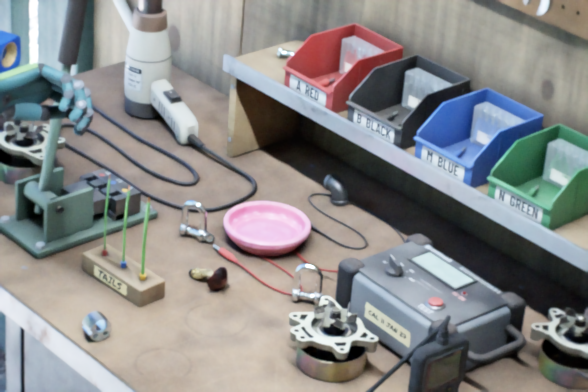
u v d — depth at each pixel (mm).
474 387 2154
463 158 2340
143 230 2240
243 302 2292
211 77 2884
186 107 2690
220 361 2165
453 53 2433
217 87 2879
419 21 2468
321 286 2283
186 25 2898
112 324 2222
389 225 2504
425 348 1987
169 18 2930
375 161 2624
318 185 2600
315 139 2720
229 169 2625
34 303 2253
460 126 2370
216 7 2822
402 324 2170
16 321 2280
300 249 2427
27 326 2261
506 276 2401
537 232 2178
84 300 2269
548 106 2323
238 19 2786
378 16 2531
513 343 2147
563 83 2292
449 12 2417
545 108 2328
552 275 2404
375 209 2546
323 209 2535
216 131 2737
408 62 2456
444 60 2451
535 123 2308
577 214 2213
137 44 2699
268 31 2736
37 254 2348
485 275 2399
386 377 2047
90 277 2320
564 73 2285
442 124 2340
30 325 2254
